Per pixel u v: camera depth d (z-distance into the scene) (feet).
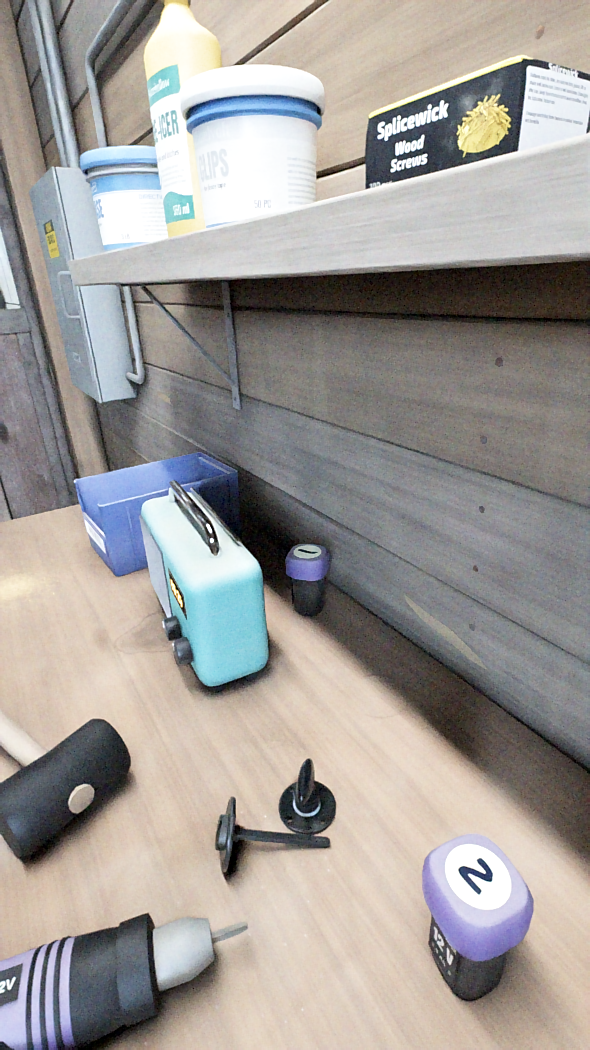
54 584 2.720
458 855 1.089
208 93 1.404
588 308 1.272
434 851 1.102
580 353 1.312
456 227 0.755
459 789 1.551
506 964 1.167
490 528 1.692
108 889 1.342
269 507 3.036
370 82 1.654
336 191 1.906
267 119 1.429
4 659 2.187
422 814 1.485
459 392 1.658
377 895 1.300
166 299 3.581
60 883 1.361
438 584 1.973
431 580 2.001
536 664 1.674
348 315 2.024
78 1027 1.006
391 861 1.372
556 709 1.653
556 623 1.572
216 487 2.912
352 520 2.348
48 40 3.891
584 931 1.218
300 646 2.175
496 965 1.079
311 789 1.442
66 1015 1.003
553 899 1.279
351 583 2.487
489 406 1.577
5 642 2.292
